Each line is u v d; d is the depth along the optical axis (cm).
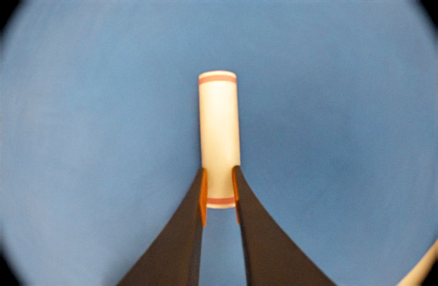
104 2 16.3
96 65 16.1
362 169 15.0
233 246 15.4
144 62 15.9
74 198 16.1
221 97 13.2
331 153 15.1
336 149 15.1
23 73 16.7
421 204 14.5
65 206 16.1
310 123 15.2
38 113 16.4
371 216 14.8
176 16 15.8
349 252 14.9
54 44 16.5
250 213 8.5
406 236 14.5
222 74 13.2
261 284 5.1
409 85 14.7
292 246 6.4
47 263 16.3
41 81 16.5
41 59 16.6
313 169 15.2
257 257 6.1
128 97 15.9
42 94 16.4
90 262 15.9
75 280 16.0
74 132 16.1
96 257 15.9
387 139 14.9
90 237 15.9
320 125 15.2
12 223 16.6
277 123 15.4
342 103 15.1
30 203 16.4
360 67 15.1
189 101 15.7
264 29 15.5
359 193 14.9
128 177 15.8
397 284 14.3
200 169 13.2
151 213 15.7
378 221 14.8
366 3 15.0
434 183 14.4
